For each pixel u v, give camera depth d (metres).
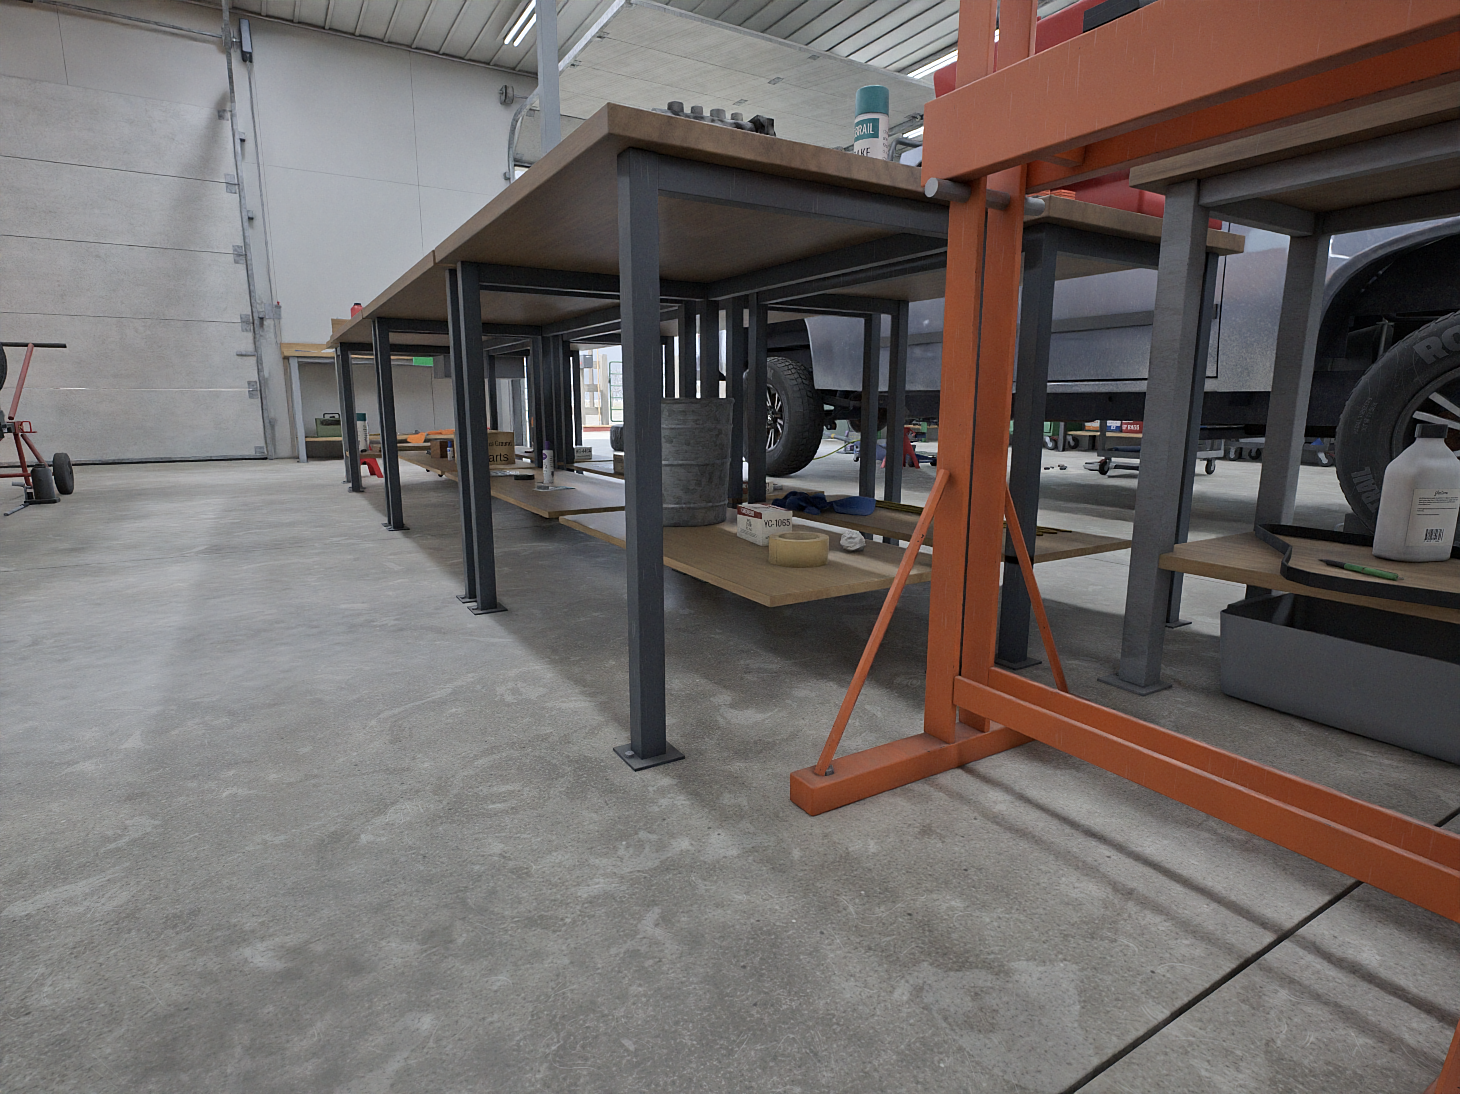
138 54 5.920
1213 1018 0.651
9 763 1.107
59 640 1.673
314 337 6.811
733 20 6.377
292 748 1.155
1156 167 1.241
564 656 1.570
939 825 0.947
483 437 1.832
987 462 1.064
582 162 1.025
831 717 1.269
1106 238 1.467
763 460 2.253
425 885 0.829
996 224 1.016
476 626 1.778
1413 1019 0.650
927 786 1.042
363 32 6.588
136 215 6.018
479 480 1.843
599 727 1.230
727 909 0.791
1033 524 1.479
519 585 2.171
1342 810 0.741
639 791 1.029
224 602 1.988
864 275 1.781
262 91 6.350
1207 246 1.585
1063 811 0.979
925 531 1.013
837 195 1.137
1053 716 0.929
